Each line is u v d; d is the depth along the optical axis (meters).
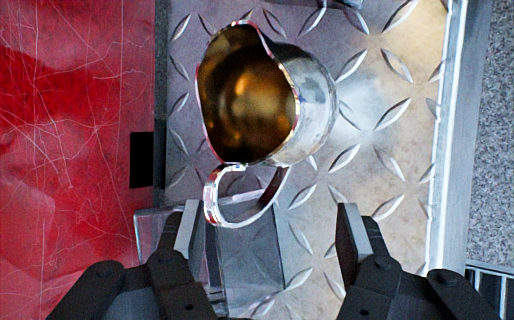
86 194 0.402
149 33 0.440
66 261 0.394
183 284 0.157
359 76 0.357
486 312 0.150
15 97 0.349
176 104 0.453
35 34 0.356
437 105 0.330
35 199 0.367
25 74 0.353
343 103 0.365
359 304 0.143
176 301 0.143
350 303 0.143
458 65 0.337
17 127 0.351
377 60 0.349
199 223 0.195
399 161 0.345
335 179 0.372
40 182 0.369
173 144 0.459
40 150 0.366
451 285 0.159
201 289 0.148
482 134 0.801
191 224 0.189
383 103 0.349
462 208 0.386
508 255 0.795
